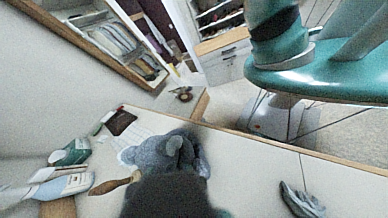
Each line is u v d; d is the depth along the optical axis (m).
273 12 0.183
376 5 0.240
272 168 0.198
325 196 0.154
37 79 0.458
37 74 0.456
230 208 0.184
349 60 0.240
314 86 0.242
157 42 2.318
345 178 0.158
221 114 1.213
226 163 0.235
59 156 0.442
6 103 0.405
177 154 0.198
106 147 0.469
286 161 0.197
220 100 1.382
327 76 0.238
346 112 0.763
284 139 0.658
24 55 0.424
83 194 0.336
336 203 0.146
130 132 0.471
